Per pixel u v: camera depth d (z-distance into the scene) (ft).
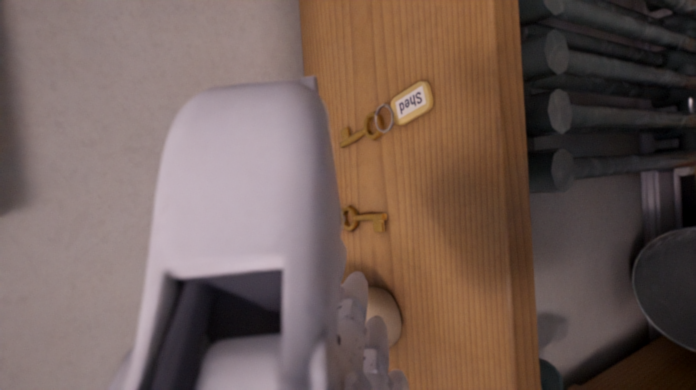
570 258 2.394
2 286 1.018
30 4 1.057
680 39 2.164
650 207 2.890
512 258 0.860
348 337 0.452
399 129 1.088
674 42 2.141
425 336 1.066
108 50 1.149
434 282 1.026
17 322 1.033
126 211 1.167
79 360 1.102
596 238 2.555
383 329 0.602
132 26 1.182
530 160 1.540
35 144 1.058
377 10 1.124
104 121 1.141
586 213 2.496
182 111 0.165
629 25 1.861
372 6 1.140
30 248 1.049
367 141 1.202
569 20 1.658
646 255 2.579
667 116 2.058
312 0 1.387
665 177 2.971
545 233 2.263
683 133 2.605
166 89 1.229
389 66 1.102
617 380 2.319
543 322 2.241
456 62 0.922
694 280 2.928
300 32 1.472
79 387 1.101
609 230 2.643
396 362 1.169
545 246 2.261
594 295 2.532
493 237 0.877
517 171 0.873
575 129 2.041
